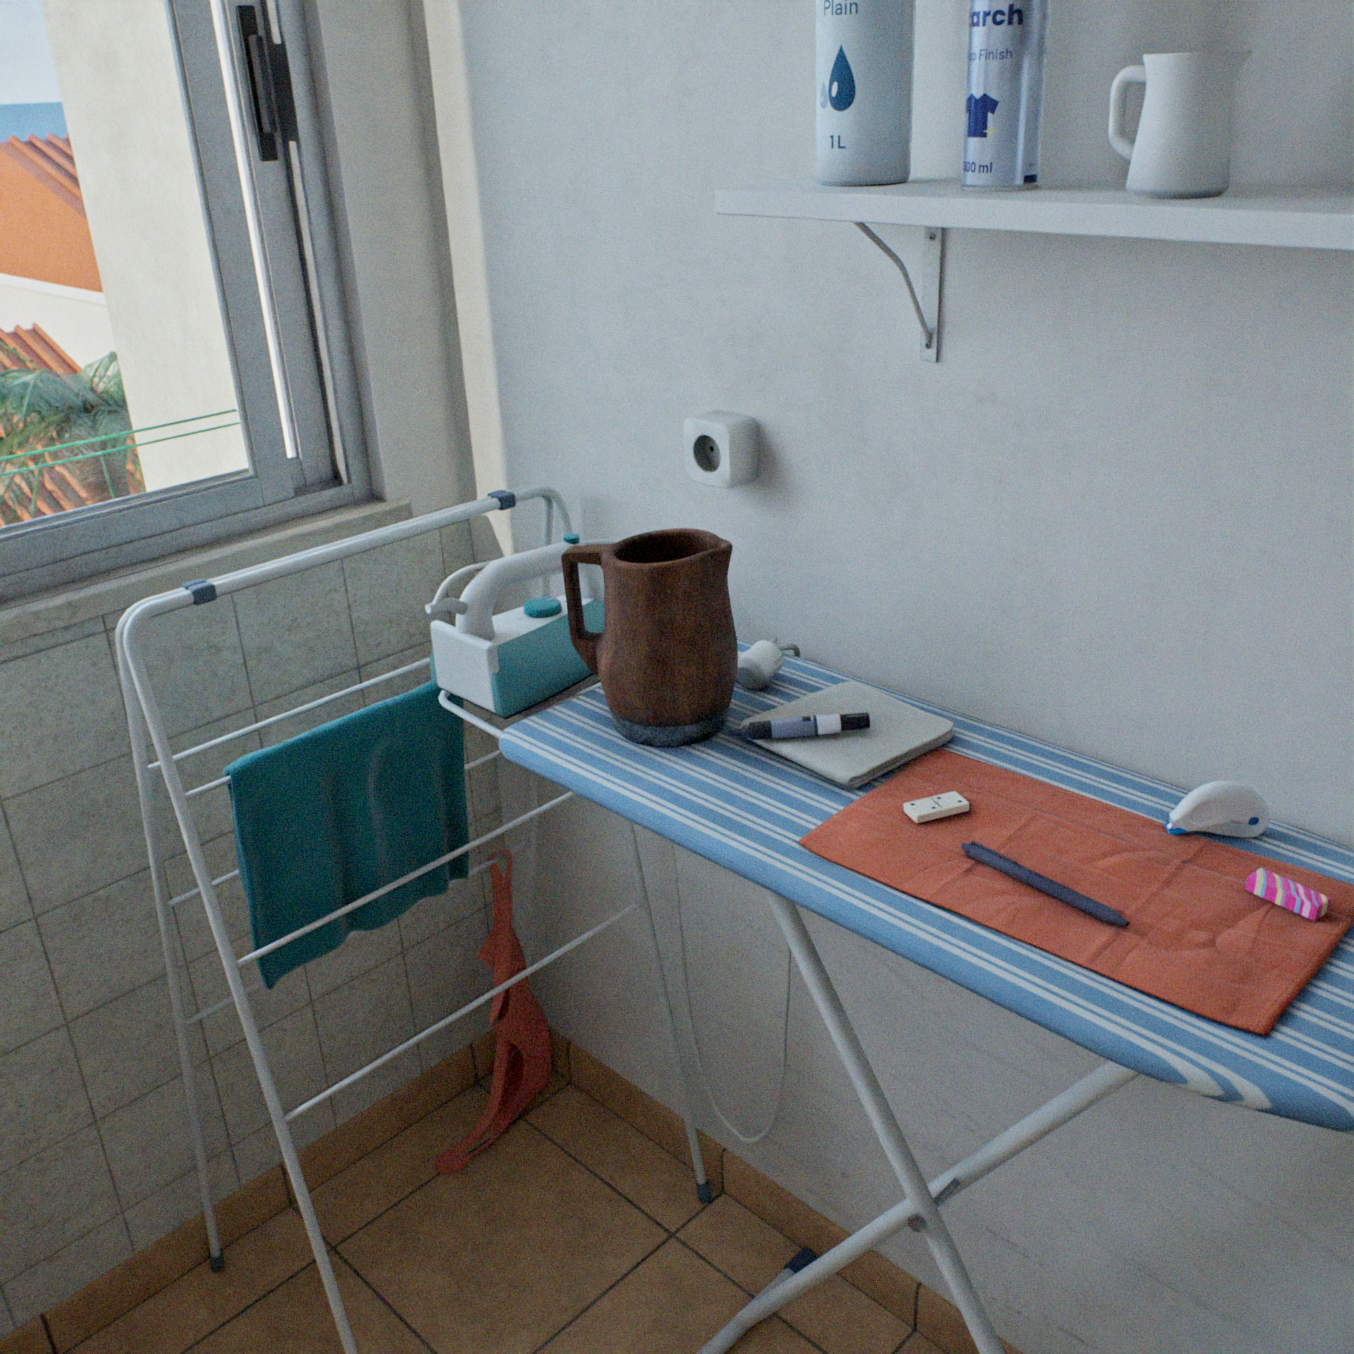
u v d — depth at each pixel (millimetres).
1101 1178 1340
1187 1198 1269
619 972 1867
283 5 1433
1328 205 781
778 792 1111
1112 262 1019
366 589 1673
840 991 1536
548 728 1236
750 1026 1685
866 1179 1617
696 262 1325
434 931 1918
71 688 1430
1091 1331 1423
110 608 1416
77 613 1392
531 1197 1848
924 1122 1506
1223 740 1084
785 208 1013
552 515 1573
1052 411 1097
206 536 1533
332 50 1455
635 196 1355
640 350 1424
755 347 1306
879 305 1185
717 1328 1645
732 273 1296
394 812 1443
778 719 1160
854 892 973
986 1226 1489
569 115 1384
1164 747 1126
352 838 1407
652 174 1328
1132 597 1101
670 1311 1670
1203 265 971
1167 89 827
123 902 1544
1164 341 1010
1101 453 1078
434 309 1640
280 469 1584
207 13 1382
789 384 1290
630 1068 1932
